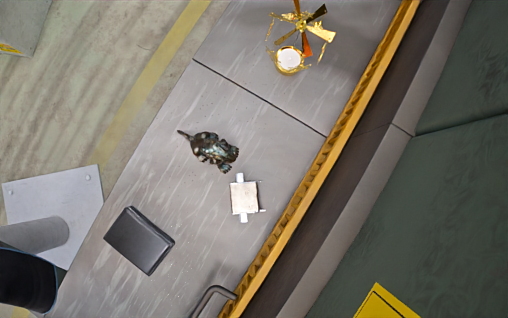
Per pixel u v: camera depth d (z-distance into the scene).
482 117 0.255
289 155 0.635
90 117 1.526
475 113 0.262
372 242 0.322
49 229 1.326
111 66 1.540
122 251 0.607
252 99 0.641
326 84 0.643
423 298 0.198
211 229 0.628
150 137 0.637
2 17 1.251
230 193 0.602
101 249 0.625
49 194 1.492
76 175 1.498
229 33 0.649
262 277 0.505
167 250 0.609
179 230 0.627
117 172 1.512
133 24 1.552
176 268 0.623
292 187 0.632
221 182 0.632
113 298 0.619
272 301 0.425
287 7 0.652
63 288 0.620
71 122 1.525
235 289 0.608
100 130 1.523
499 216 0.172
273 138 0.637
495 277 0.150
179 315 0.618
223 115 0.639
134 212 0.613
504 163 0.191
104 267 0.623
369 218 0.364
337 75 0.644
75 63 1.541
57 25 1.553
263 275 0.505
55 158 1.515
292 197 0.618
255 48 0.647
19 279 0.440
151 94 1.532
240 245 0.626
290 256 0.480
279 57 0.625
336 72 0.644
